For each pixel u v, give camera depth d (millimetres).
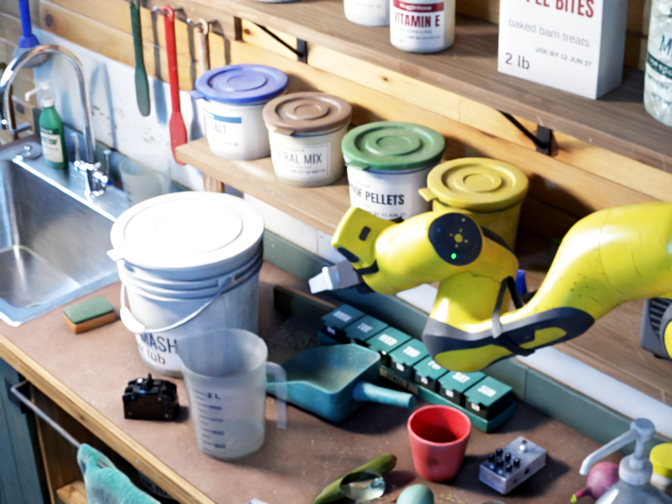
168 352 2315
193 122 2778
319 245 2587
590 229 1390
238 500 2038
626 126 1636
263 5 2106
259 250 2306
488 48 1901
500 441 2161
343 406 2187
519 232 2104
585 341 1810
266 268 2704
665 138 1601
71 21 3040
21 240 3329
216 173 2352
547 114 1681
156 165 2968
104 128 3096
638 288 1352
